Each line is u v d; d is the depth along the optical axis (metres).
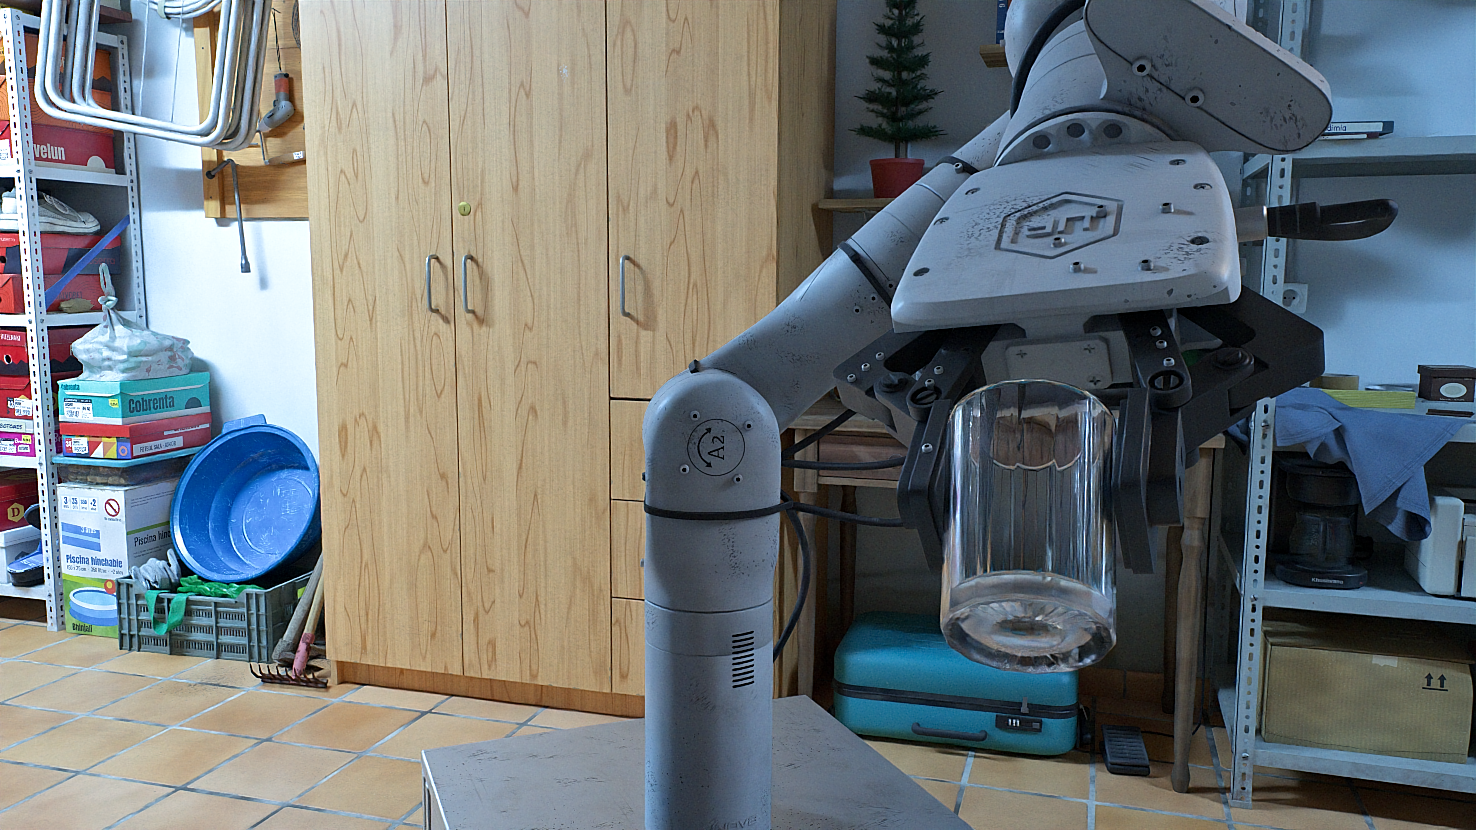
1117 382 0.358
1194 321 0.364
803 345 0.837
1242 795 2.399
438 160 2.774
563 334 2.731
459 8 2.710
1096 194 0.378
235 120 3.393
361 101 2.816
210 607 3.258
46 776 2.531
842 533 3.090
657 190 2.619
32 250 3.379
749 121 2.537
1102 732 2.641
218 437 3.566
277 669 3.014
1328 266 2.747
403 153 2.800
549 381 2.757
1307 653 2.378
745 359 0.847
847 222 3.072
